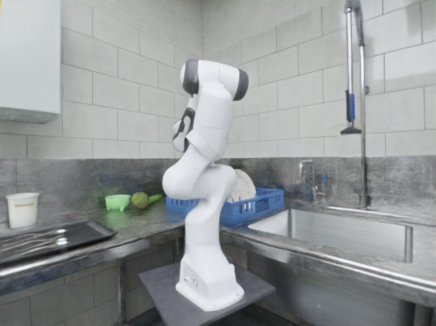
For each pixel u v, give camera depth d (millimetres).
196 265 659
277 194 1270
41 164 1116
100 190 1329
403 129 1070
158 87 1662
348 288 676
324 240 1152
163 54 1697
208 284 614
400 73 1077
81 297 1260
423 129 1021
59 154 1191
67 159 1202
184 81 655
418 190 1018
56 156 1181
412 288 491
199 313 575
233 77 667
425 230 860
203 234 681
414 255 643
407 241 926
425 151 1016
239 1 1735
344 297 684
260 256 887
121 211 1238
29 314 1081
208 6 1965
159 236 857
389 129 1107
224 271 651
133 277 1497
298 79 1422
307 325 1381
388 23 1107
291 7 1450
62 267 618
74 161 1227
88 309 1286
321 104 1328
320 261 626
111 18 1404
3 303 1006
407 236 927
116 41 1428
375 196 1130
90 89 1311
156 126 1648
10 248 694
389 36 1105
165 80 1710
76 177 1234
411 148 1050
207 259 666
